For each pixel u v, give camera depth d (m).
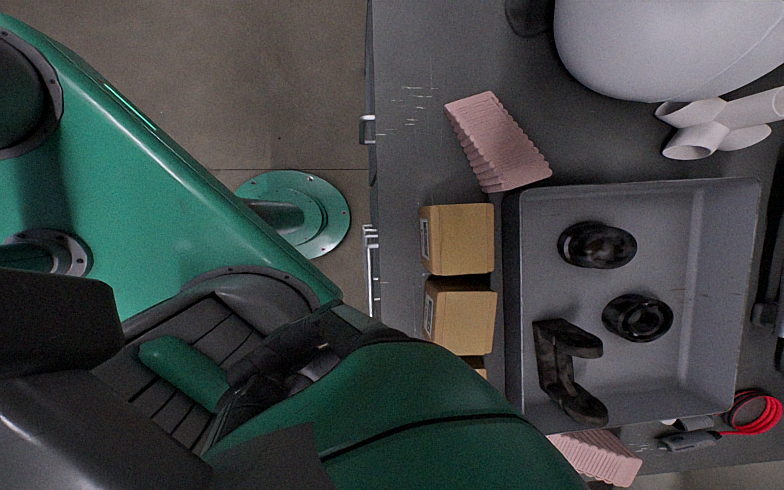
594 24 0.192
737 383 0.337
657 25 0.173
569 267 0.287
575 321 0.298
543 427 0.276
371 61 0.650
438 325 0.239
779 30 0.163
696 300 0.300
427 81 0.250
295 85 1.055
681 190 0.284
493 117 0.244
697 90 0.206
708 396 0.299
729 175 0.292
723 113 0.238
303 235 1.008
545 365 0.290
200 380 0.162
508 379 0.291
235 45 1.016
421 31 0.243
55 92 0.251
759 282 0.316
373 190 0.783
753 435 0.352
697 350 0.305
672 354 0.316
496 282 0.287
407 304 0.282
